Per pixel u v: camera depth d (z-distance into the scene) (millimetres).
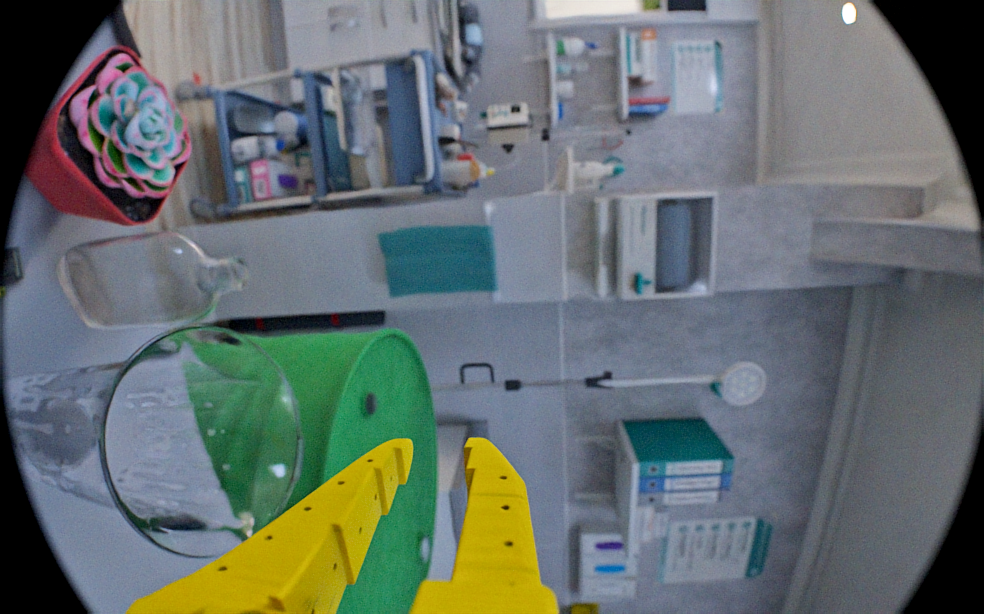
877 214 1142
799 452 1633
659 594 1889
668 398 1611
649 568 1848
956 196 1001
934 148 1089
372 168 1273
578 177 1474
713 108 2101
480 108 2194
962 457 995
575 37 2063
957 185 998
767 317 1494
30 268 214
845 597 1519
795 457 1641
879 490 1389
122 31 258
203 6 1369
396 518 774
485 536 78
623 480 1542
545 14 2086
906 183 1178
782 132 2000
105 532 255
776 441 1627
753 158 2151
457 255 1186
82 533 236
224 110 1318
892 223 1004
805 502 1697
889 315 1350
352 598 570
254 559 71
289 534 78
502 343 1597
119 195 227
